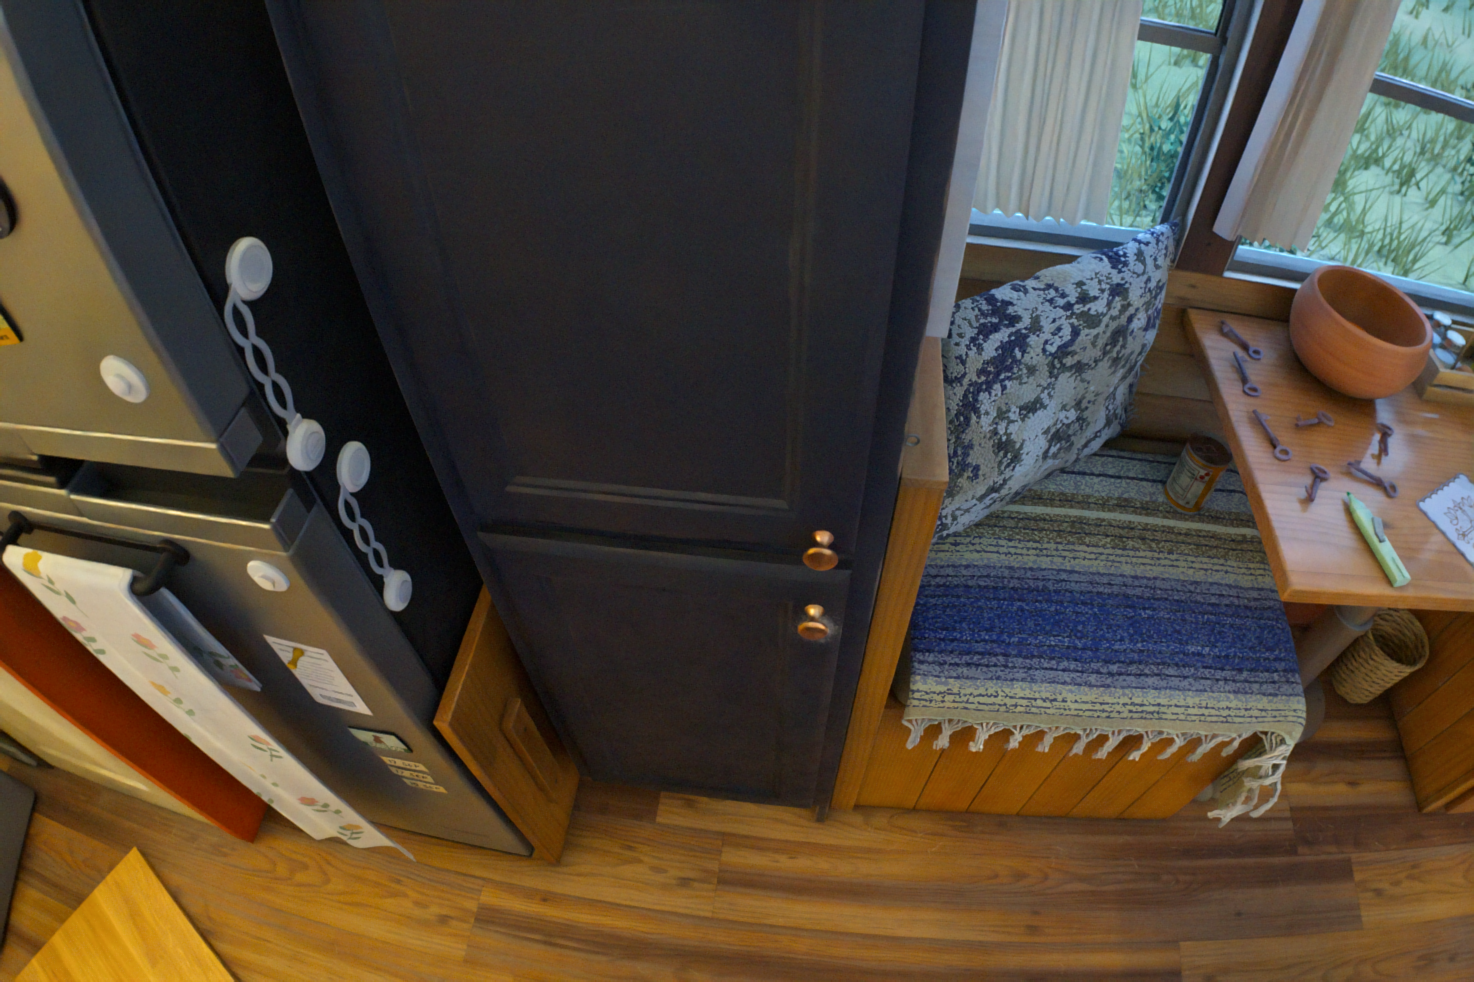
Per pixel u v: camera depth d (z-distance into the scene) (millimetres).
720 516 687
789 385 577
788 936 1212
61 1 296
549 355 583
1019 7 820
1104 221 1014
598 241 503
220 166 455
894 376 574
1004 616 1036
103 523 607
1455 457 910
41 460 548
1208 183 966
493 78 423
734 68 407
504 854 1297
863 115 411
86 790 1304
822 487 643
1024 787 1231
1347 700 1448
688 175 461
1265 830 1283
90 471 606
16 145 315
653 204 478
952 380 912
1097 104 878
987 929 1208
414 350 582
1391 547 793
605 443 648
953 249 621
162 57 381
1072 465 1173
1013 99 902
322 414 618
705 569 752
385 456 729
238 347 511
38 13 284
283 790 948
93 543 638
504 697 1009
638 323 551
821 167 438
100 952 1079
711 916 1235
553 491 694
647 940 1206
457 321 561
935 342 817
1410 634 1375
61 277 385
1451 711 1231
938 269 638
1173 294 1110
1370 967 1084
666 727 1063
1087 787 1213
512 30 400
